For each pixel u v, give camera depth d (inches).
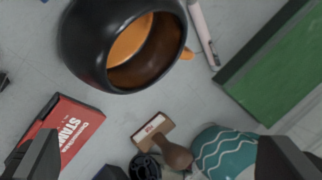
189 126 18.71
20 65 11.97
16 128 13.80
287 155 3.58
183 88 16.37
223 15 14.29
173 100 16.67
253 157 16.95
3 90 12.36
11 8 10.53
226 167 17.42
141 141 16.52
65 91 13.56
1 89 11.98
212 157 18.07
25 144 4.96
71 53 10.78
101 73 10.21
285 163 3.45
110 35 9.50
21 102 13.04
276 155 3.67
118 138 16.89
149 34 12.57
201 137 19.21
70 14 10.56
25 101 13.09
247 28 15.40
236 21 14.83
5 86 11.76
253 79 16.75
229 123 20.20
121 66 12.97
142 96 15.57
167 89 15.95
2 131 13.61
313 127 19.83
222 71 16.39
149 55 12.42
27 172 3.97
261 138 4.10
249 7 14.59
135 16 9.31
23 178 3.87
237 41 15.71
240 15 14.69
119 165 18.48
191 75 15.98
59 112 13.20
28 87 12.72
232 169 17.18
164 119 16.23
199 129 19.32
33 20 11.07
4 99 12.64
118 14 9.40
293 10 14.93
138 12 9.30
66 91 13.58
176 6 9.74
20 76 12.26
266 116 19.71
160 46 12.00
